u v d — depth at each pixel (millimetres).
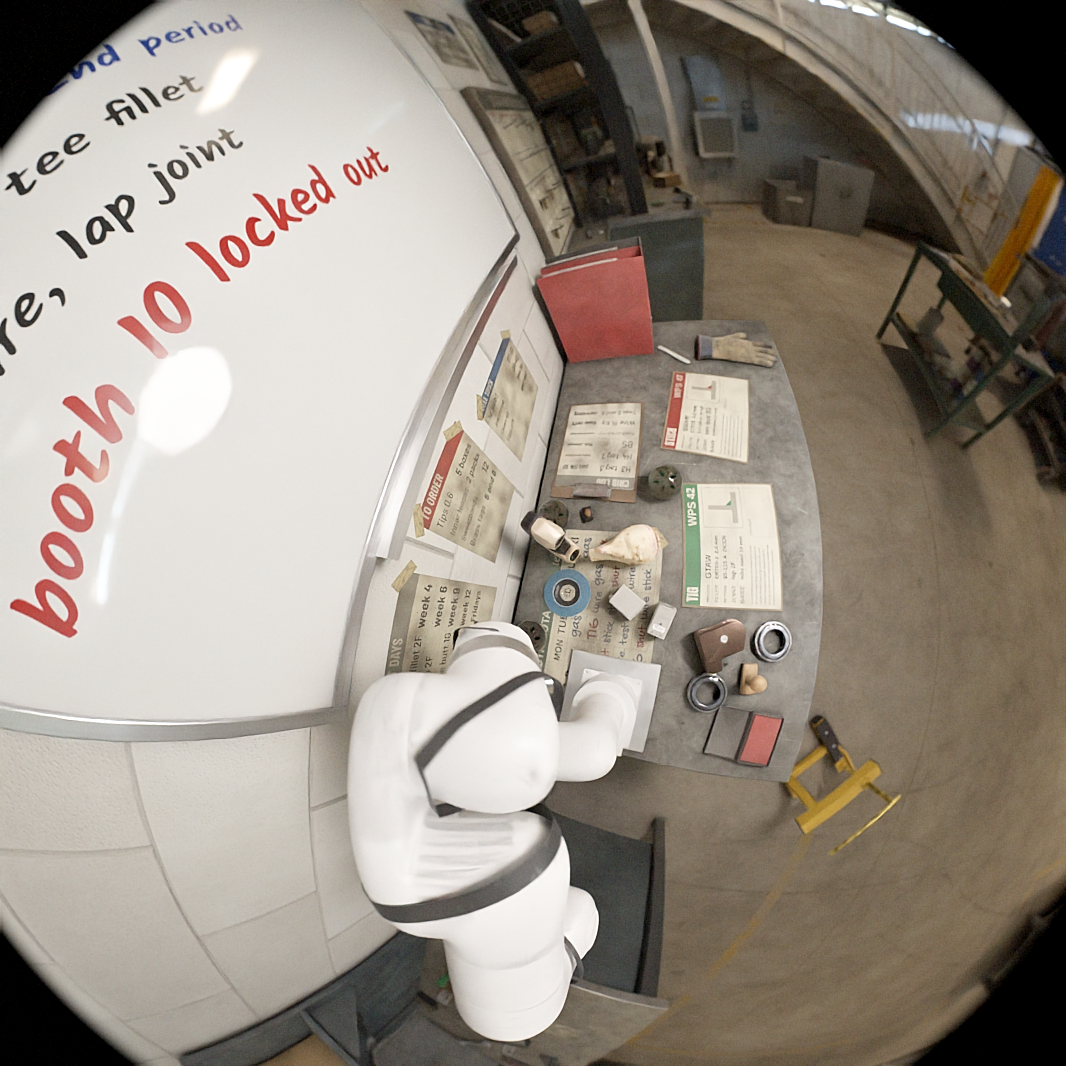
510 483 607
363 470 281
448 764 100
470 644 186
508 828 108
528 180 434
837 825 427
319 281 176
